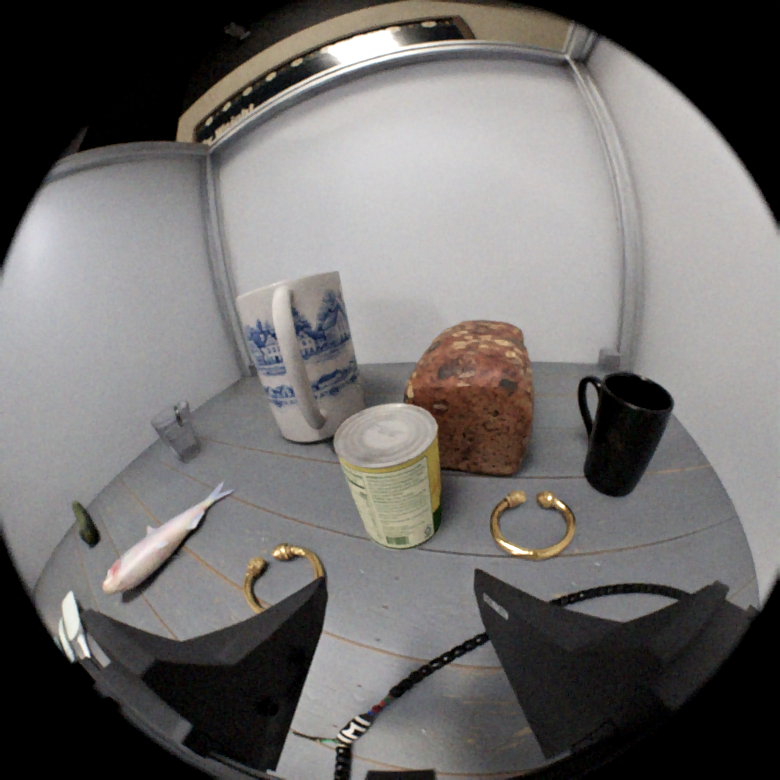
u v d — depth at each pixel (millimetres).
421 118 305
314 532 227
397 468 155
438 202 403
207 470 330
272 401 338
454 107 274
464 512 227
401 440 177
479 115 273
